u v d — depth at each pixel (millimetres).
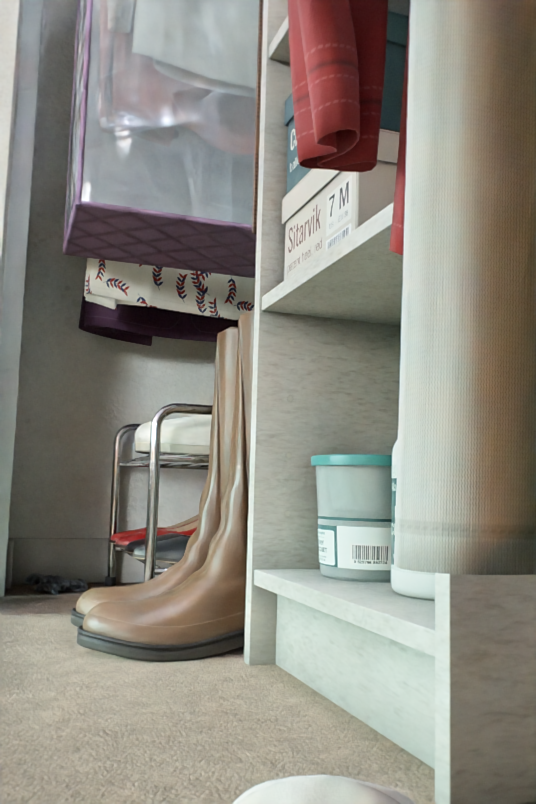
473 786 448
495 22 225
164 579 972
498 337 215
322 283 729
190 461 1096
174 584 963
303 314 859
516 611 470
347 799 248
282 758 525
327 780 258
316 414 856
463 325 212
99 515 1463
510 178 222
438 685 460
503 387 214
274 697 680
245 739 563
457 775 445
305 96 317
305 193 790
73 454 1458
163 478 1511
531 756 463
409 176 226
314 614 720
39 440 1440
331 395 864
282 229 865
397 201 307
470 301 214
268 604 815
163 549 1100
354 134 306
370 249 624
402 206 306
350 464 729
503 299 217
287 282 771
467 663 455
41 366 1455
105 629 811
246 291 1362
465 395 210
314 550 839
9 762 504
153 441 1078
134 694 677
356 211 676
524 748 462
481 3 224
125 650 798
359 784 258
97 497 1465
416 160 223
